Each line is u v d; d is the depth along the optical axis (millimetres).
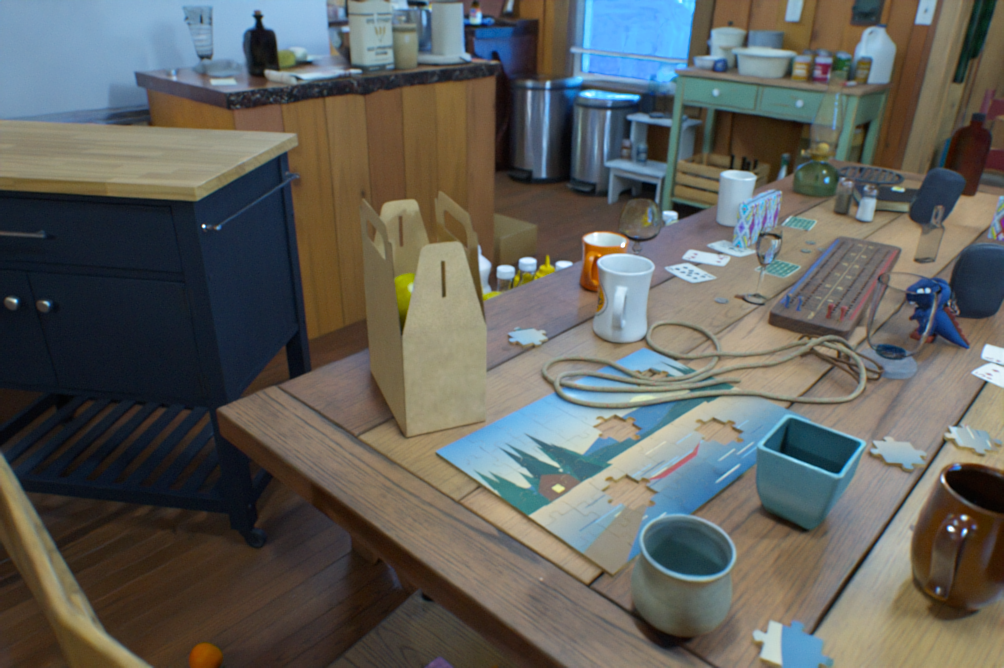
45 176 1437
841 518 817
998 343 1211
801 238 1667
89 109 2791
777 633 667
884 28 3504
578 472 874
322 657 1551
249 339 1728
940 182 1707
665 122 4299
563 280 1419
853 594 717
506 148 5129
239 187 1624
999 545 648
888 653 655
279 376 2594
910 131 3675
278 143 1734
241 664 1531
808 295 1314
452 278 872
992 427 985
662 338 1206
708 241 1636
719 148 4386
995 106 2292
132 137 1761
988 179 5267
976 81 5303
